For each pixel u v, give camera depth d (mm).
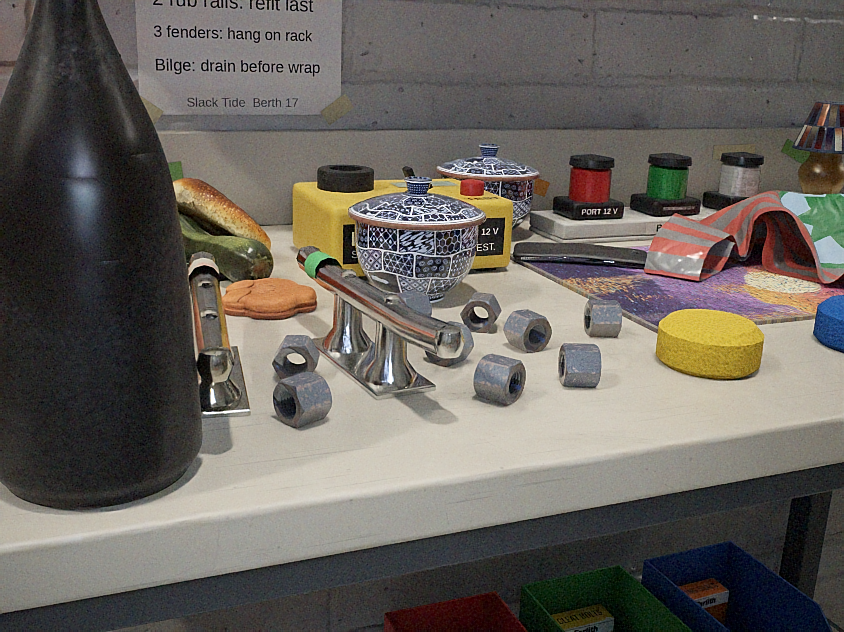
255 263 747
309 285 786
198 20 940
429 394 562
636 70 1150
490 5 1056
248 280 735
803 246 926
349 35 1005
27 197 378
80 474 404
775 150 1241
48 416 397
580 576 1248
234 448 481
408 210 708
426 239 703
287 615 1177
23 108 379
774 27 1210
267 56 976
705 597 1289
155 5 921
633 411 548
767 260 882
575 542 1325
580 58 1117
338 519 441
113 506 420
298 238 876
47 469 403
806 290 817
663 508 553
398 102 1046
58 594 399
